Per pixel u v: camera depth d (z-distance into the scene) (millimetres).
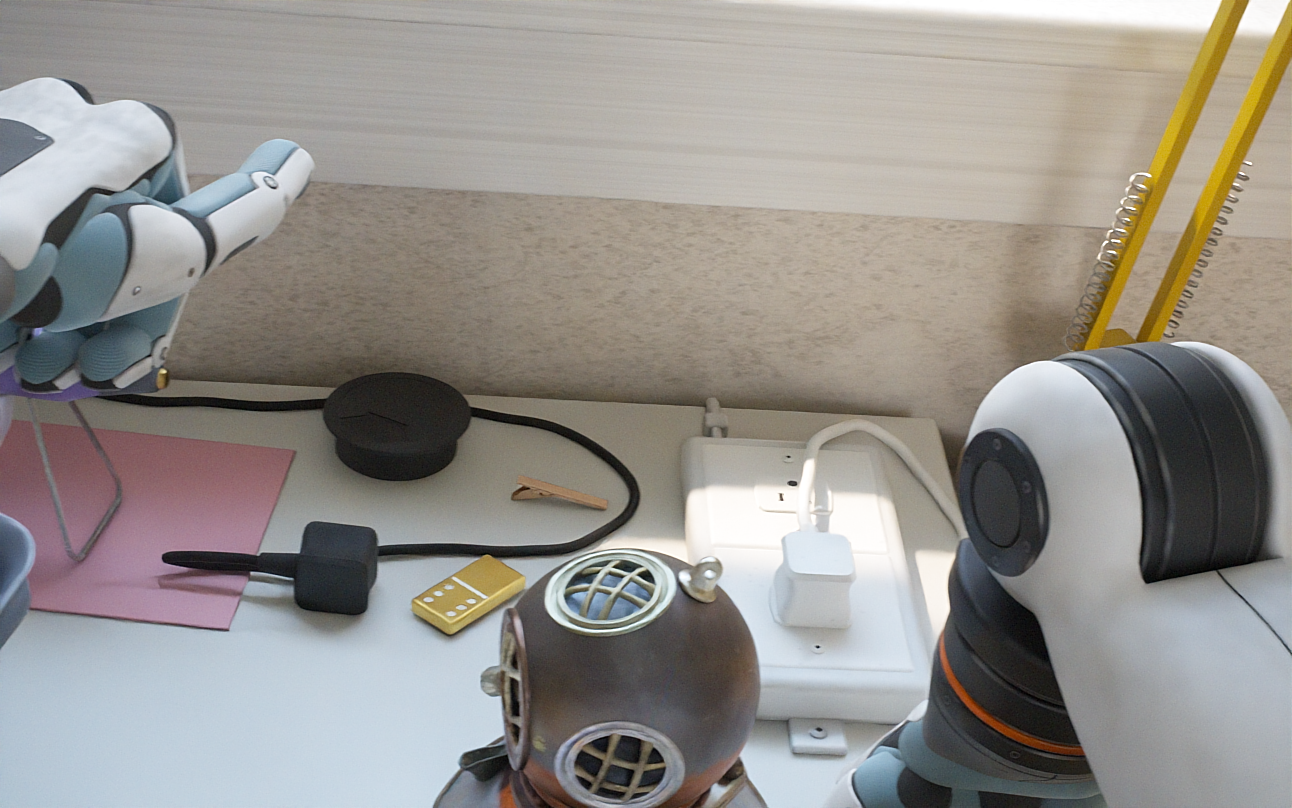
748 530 993
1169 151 964
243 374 1134
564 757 758
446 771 876
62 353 516
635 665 748
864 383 1156
